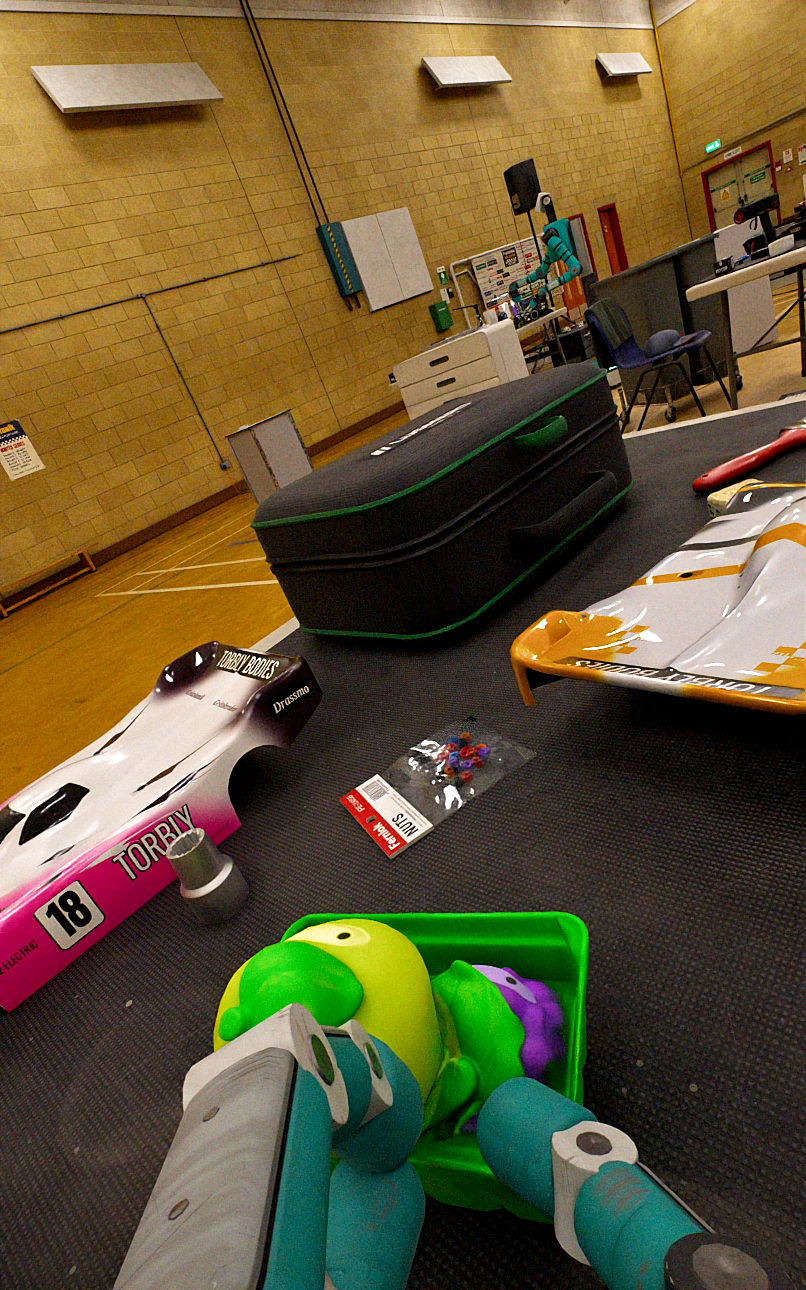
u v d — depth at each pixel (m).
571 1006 0.194
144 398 8.890
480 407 0.622
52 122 8.035
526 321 5.977
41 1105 0.288
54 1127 0.276
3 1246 0.239
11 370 7.802
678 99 18.794
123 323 8.675
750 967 0.227
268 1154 0.071
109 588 6.551
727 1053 0.206
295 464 5.442
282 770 0.469
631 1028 0.224
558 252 5.340
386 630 0.563
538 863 0.303
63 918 0.360
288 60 10.297
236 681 0.497
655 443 0.855
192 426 9.367
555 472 0.592
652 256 18.626
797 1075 0.194
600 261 16.740
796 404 0.773
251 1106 0.079
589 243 16.336
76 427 8.311
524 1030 0.181
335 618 0.609
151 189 8.882
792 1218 0.168
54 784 0.422
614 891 0.274
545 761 0.367
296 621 0.776
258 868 0.379
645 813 0.306
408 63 12.038
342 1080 0.103
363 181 11.387
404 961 0.171
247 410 9.961
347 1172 0.136
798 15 16.479
